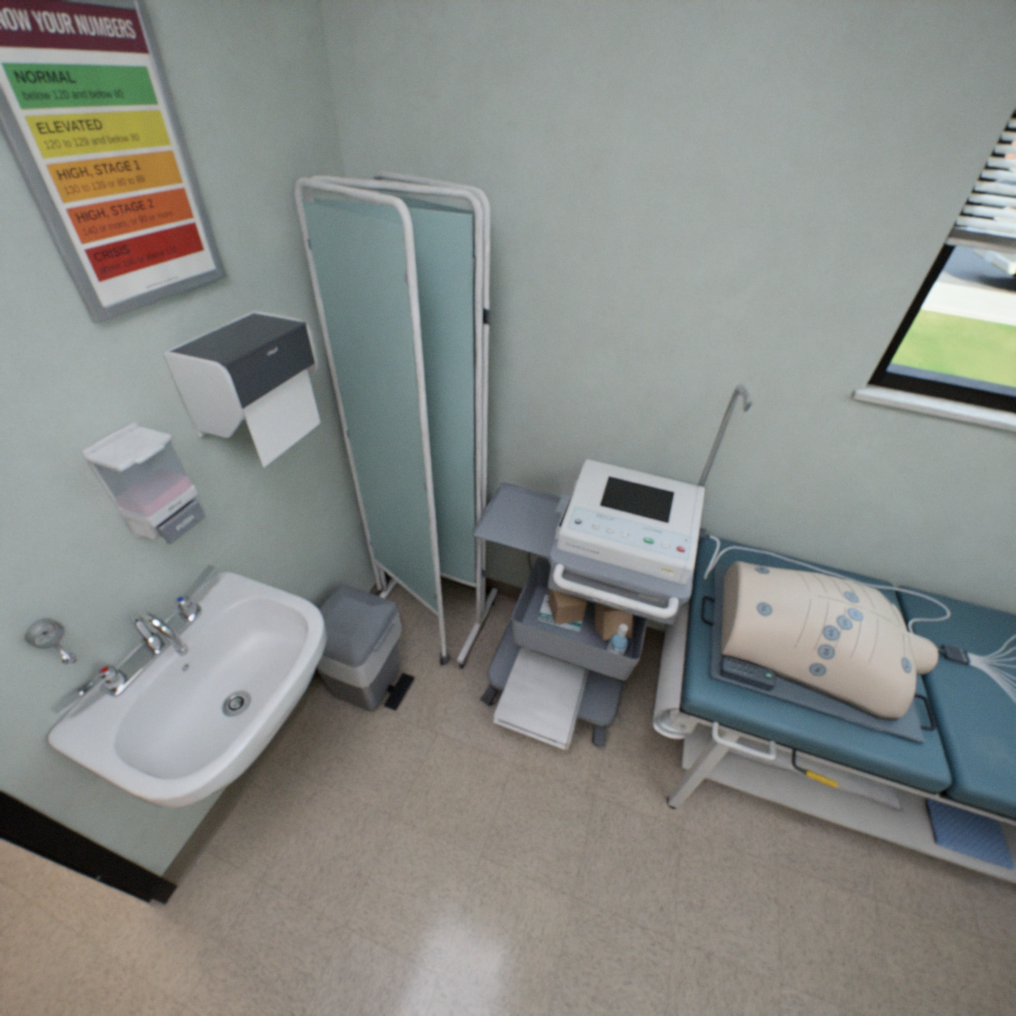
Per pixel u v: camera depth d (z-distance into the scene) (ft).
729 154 3.380
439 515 5.695
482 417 4.697
